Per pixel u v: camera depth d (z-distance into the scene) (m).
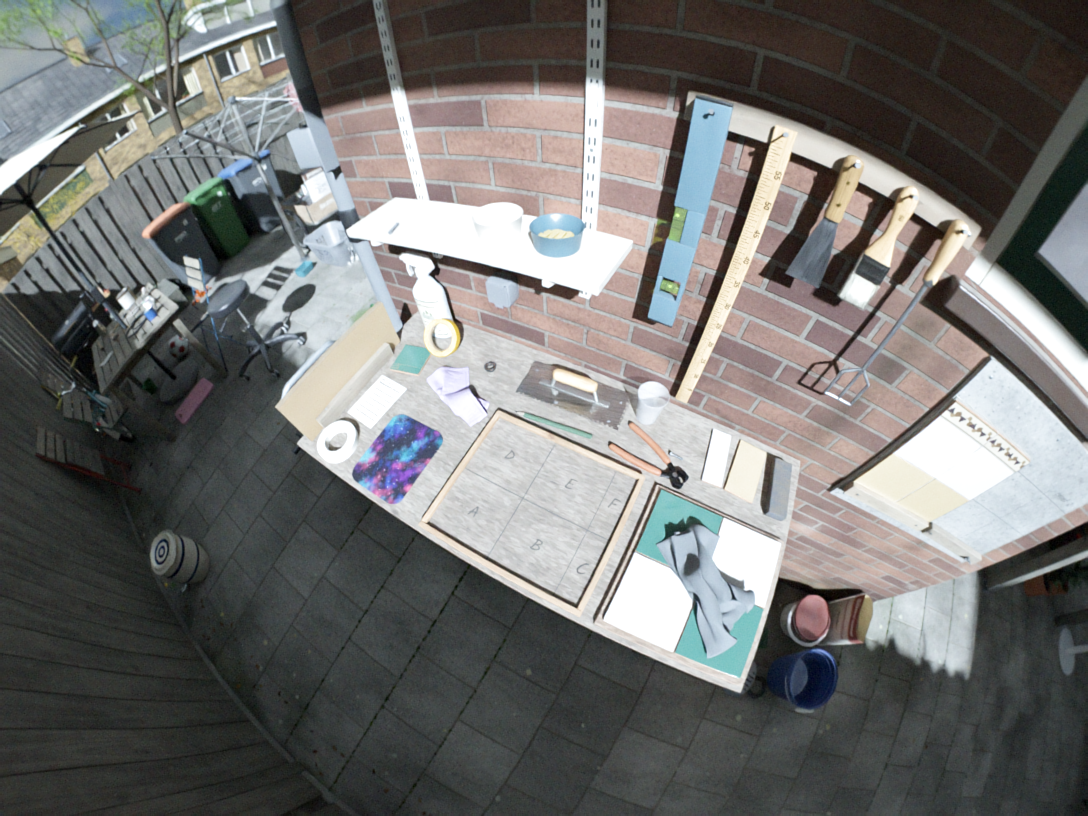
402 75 0.475
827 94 0.251
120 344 1.505
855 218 0.358
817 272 0.426
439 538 0.724
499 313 0.961
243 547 1.557
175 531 1.583
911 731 0.877
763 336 0.613
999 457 0.390
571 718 1.190
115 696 0.514
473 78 0.450
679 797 0.971
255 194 3.075
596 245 0.579
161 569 1.183
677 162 0.447
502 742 1.142
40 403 1.127
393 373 0.983
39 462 0.863
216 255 3.300
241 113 2.701
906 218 0.286
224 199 2.837
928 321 0.382
